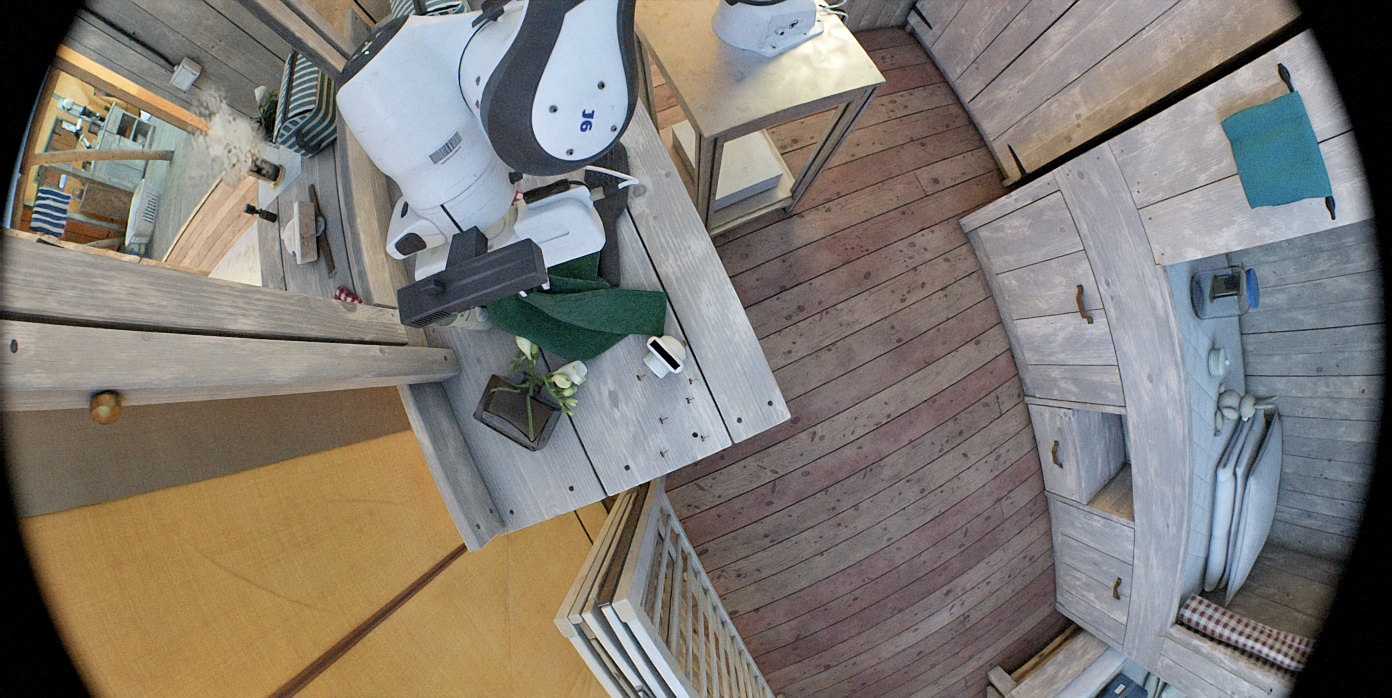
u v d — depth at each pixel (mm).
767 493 1412
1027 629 1376
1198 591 640
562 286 492
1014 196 1092
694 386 570
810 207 1448
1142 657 680
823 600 1395
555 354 572
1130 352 808
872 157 1455
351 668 269
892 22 1447
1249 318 629
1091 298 919
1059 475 1278
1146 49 486
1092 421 1138
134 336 99
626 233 578
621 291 543
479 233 310
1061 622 1372
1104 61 663
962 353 1427
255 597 208
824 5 661
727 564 1407
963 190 1451
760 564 1402
